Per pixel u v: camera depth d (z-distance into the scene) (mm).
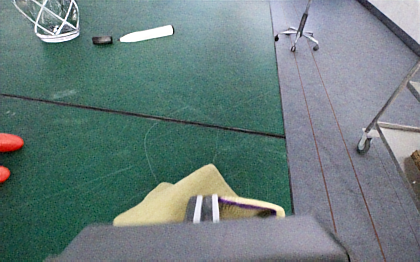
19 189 192
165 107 280
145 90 302
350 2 3741
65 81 307
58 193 192
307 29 2697
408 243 964
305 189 1131
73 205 185
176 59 366
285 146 246
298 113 1553
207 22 489
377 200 1108
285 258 66
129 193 196
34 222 173
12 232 167
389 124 1186
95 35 413
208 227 83
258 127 264
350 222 1020
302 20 2203
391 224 1023
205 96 300
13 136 214
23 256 156
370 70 2066
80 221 176
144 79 320
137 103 282
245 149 239
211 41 422
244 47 412
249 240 74
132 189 199
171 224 86
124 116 264
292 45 2339
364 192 1137
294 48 2203
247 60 378
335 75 1956
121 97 289
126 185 201
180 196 178
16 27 423
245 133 257
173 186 182
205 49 397
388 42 2590
